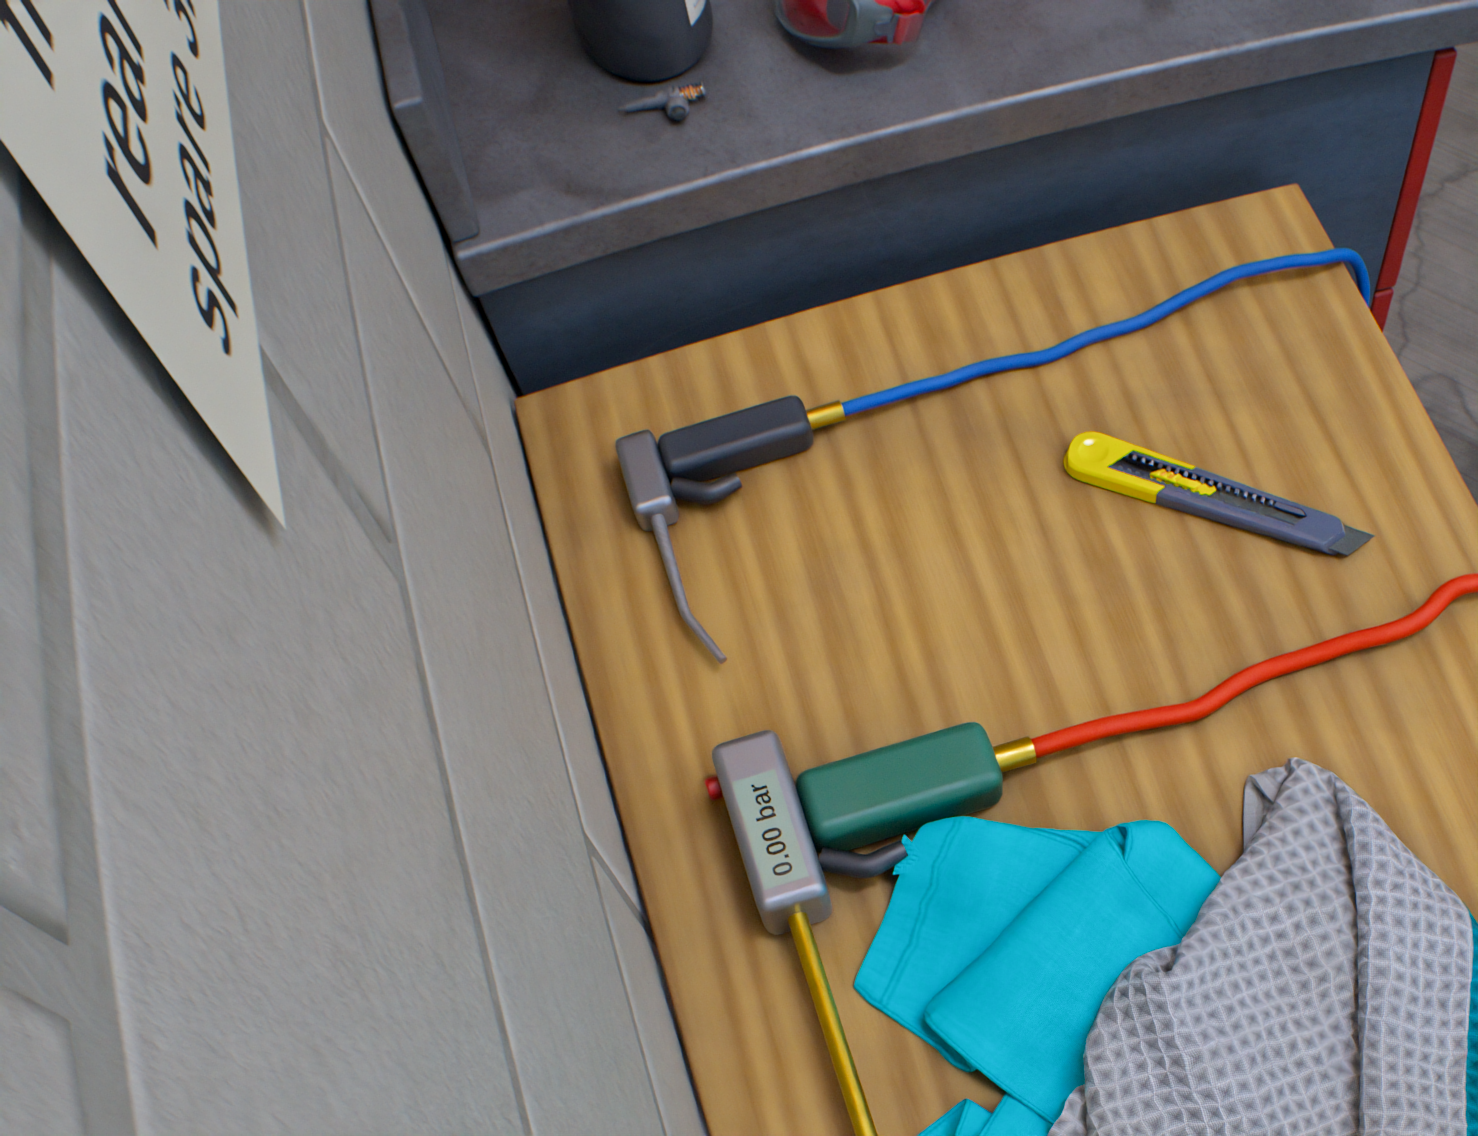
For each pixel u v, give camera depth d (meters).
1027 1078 0.762
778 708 0.835
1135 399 0.896
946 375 0.888
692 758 0.827
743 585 0.860
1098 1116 0.730
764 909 0.759
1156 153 0.930
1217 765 0.822
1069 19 0.865
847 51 0.859
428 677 0.485
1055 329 0.912
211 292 0.338
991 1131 0.739
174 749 0.262
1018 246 0.970
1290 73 0.886
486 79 0.860
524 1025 0.468
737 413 0.868
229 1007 0.254
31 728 0.208
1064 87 0.848
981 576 0.859
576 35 0.869
